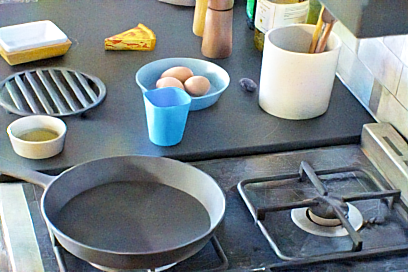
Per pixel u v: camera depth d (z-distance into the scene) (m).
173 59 1.722
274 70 1.582
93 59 1.787
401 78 1.538
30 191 1.447
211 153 1.544
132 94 1.683
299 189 1.482
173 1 1.996
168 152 1.531
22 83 1.668
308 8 1.864
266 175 1.510
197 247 1.260
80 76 1.698
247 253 1.345
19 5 1.972
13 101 1.645
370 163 1.552
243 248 1.354
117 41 1.809
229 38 1.790
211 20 1.759
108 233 1.301
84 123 1.595
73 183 1.365
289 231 1.391
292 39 1.650
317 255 1.325
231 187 1.479
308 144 1.586
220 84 1.690
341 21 0.494
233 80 1.741
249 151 1.562
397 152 1.510
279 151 1.580
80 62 1.775
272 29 1.611
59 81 1.679
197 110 1.646
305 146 1.587
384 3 0.469
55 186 1.332
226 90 1.709
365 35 0.480
